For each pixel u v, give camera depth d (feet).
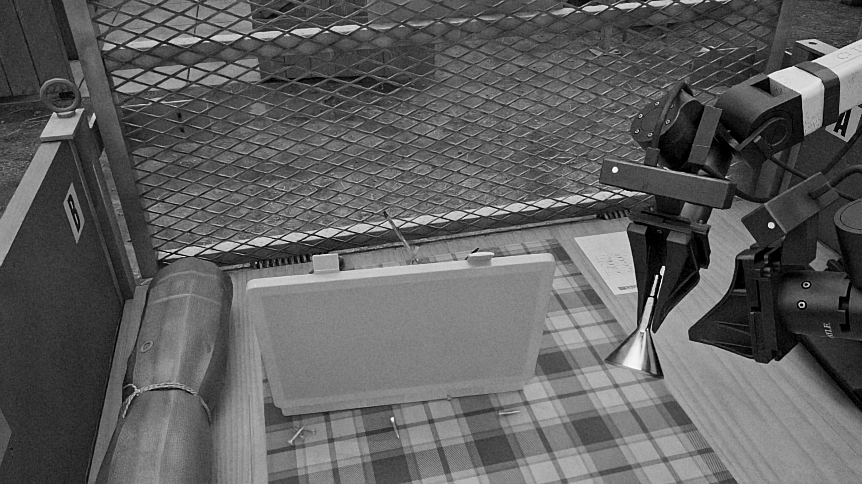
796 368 3.243
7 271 2.294
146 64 3.316
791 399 3.079
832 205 4.012
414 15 3.476
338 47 3.487
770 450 2.843
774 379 3.184
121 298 3.696
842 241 1.804
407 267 2.463
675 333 3.463
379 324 2.616
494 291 2.573
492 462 2.807
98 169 3.419
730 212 4.447
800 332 2.033
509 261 2.491
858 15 14.752
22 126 10.316
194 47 3.327
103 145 3.542
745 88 2.490
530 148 9.461
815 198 2.001
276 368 2.718
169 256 3.898
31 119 10.571
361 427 2.972
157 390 2.702
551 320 3.557
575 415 3.013
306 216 8.010
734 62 4.059
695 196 2.168
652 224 2.349
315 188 8.538
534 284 2.576
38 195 2.682
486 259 2.497
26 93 11.016
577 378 3.203
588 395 3.112
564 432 2.934
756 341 2.084
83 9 3.117
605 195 4.419
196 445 2.537
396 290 2.495
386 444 2.892
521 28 3.660
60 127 3.128
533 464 2.796
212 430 2.973
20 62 10.765
